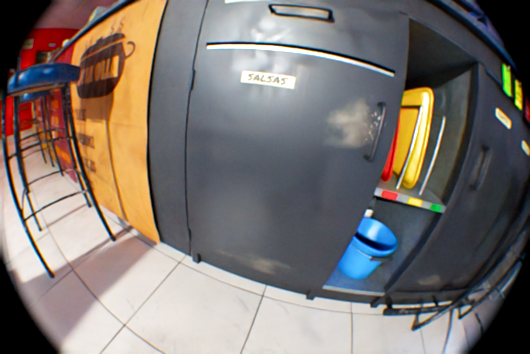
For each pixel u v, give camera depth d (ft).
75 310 0.780
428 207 1.094
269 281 1.885
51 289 0.751
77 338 0.515
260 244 1.557
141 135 1.583
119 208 2.167
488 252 0.955
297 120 1.134
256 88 1.133
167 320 1.238
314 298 1.745
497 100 0.544
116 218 2.357
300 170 1.235
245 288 1.855
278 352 1.139
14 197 0.532
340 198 1.227
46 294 0.640
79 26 5.927
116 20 1.200
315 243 1.406
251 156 1.297
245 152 1.300
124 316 1.072
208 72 1.174
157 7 1.065
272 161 1.268
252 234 1.538
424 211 1.394
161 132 1.519
